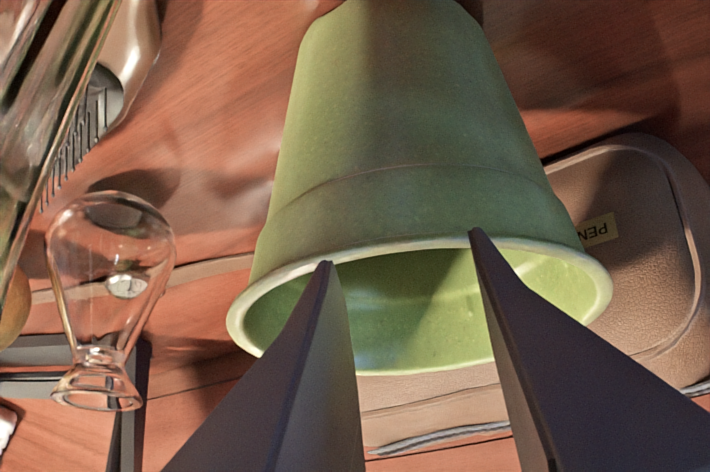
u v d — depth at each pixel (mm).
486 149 186
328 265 142
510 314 107
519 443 117
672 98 290
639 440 75
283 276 170
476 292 258
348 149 188
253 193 350
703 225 268
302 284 247
